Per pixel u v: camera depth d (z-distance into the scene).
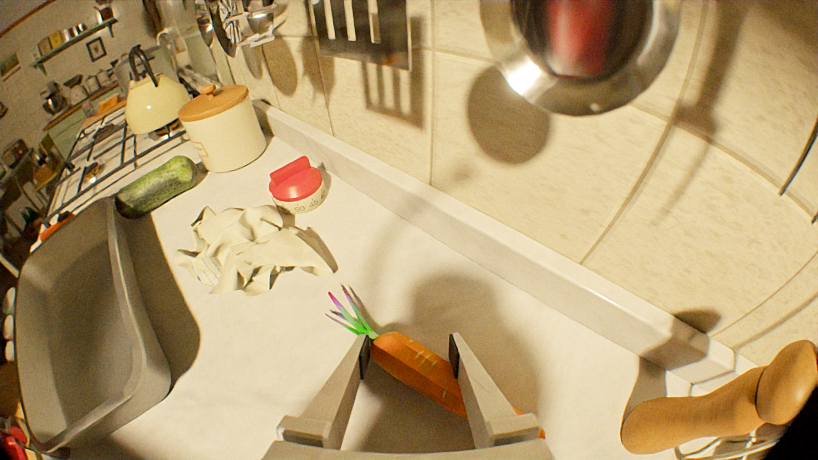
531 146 0.165
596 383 0.135
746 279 0.070
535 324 0.188
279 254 0.217
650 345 0.127
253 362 0.175
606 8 0.054
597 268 0.168
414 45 0.184
